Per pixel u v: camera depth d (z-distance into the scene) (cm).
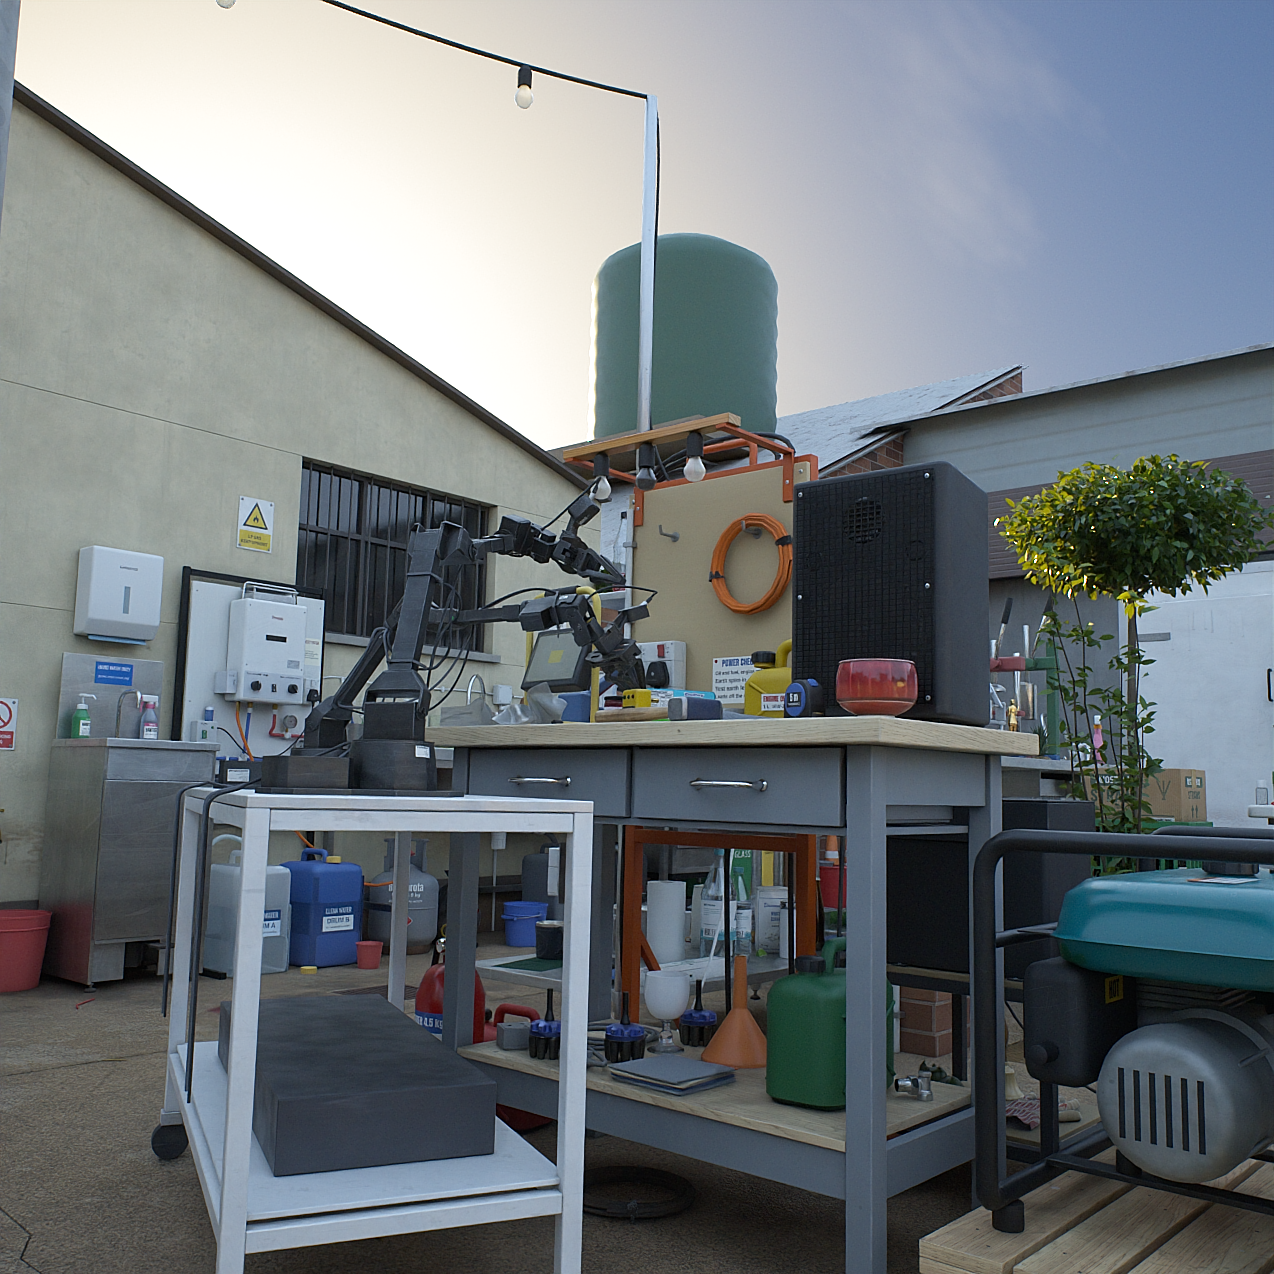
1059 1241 166.5
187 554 508.5
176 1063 232.3
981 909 170.3
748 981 331.0
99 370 484.8
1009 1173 242.6
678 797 202.8
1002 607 868.5
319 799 155.2
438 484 613.2
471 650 632.4
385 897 528.4
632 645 221.0
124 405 491.8
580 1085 165.7
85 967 419.4
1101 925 165.4
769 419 1137.6
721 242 1115.9
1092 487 371.7
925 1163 186.2
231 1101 147.5
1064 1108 238.5
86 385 480.5
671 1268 190.6
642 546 282.9
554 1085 216.3
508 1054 227.8
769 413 1135.8
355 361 579.2
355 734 551.4
